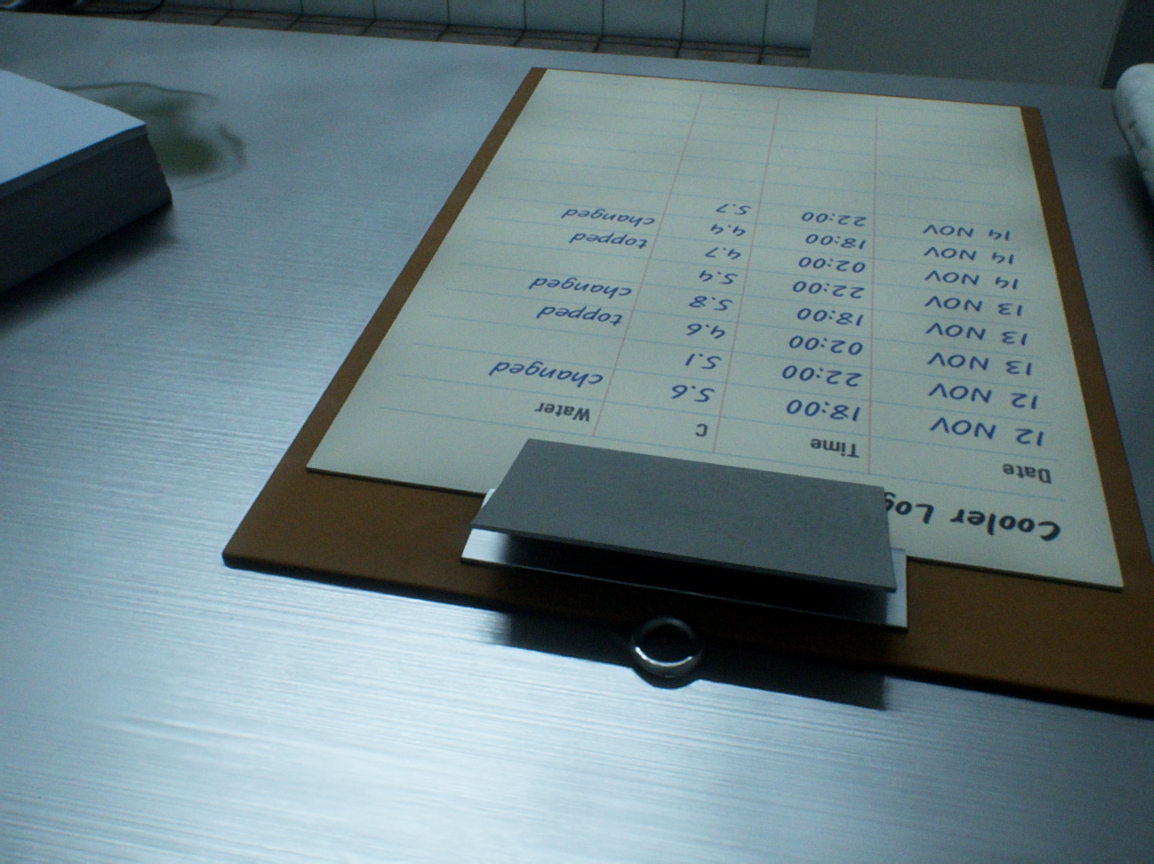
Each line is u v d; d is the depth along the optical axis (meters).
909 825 0.189
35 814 0.191
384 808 0.192
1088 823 0.189
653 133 0.388
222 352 0.296
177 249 0.337
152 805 0.192
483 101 0.420
